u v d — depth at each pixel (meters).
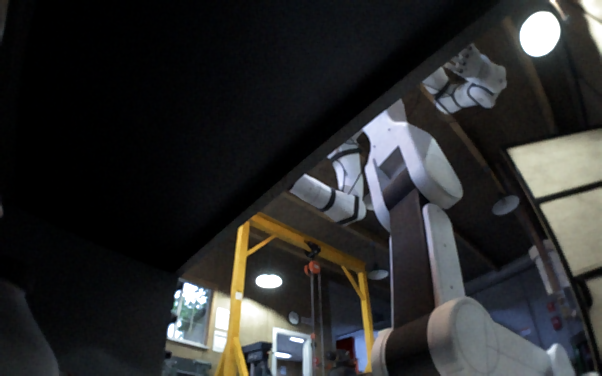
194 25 0.426
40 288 0.656
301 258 6.445
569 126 3.612
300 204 4.751
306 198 0.989
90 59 0.450
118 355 0.723
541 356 0.486
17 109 0.503
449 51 0.410
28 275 0.227
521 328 6.018
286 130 0.597
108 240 0.918
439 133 3.889
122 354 0.733
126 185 0.712
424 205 0.669
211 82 0.510
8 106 0.451
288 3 0.406
